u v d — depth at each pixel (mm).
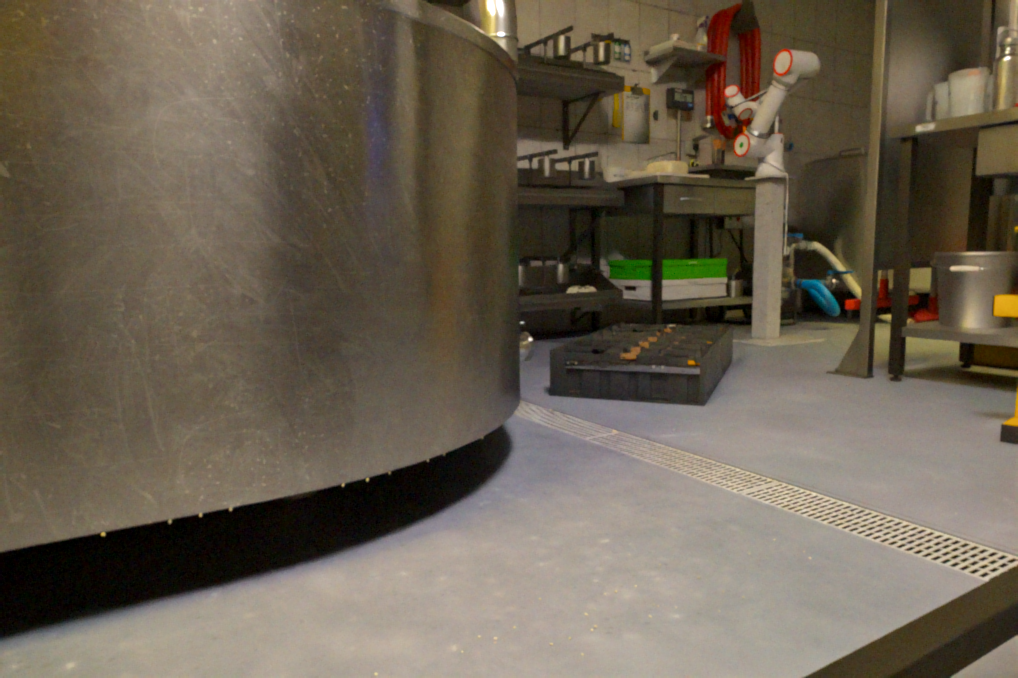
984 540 1153
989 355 2813
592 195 3689
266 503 1378
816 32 5137
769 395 2321
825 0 5152
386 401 1128
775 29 4904
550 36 3625
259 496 1008
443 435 1238
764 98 3395
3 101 807
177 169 909
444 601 978
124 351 898
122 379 901
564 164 4083
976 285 2393
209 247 939
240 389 979
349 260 1058
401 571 1073
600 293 3813
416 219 1147
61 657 855
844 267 4525
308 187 1005
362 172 1060
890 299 2748
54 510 876
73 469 882
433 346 1201
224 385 967
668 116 4466
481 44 1273
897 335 2501
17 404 844
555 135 4029
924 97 2663
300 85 984
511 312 1499
